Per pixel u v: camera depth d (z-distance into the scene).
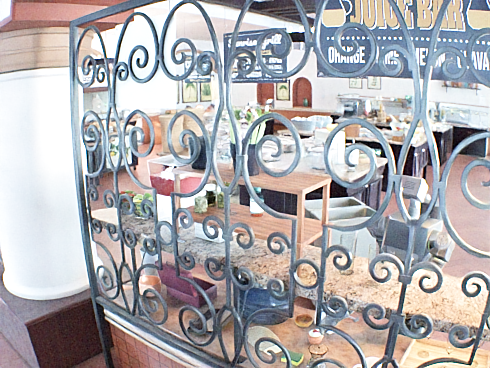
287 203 4.555
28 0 1.727
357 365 1.553
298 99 14.999
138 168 9.266
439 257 1.742
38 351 2.219
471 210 5.743
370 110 12.927
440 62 1.691
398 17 1.009
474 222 5.191
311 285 1.364
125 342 2.339
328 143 1.228
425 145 7.309
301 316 2.067
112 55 11.626
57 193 2.412
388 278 1.181
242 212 1.826
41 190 2.339
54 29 2.118
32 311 2.269
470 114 11.034
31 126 2.234
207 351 1.831
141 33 1.665
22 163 2.257
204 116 9.767
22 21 1.785
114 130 8.665
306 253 1.703
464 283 1.026
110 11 1.729
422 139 7.019
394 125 6.963
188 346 1.873
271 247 1.437
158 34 1.603
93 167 8.315
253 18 10.760
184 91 14.445
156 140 13.023
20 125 2.206
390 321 1.197
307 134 7.674
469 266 3.840
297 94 14.981
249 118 1.533
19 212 2.318
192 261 1.702
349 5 1.906
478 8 1.502
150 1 1.557
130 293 2.371
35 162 2.288
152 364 2.205
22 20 1.760
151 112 13.263
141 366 2.293
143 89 1.716
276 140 1.340
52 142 2.338
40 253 2.403
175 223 1.730
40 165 2.309
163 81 1.633
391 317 1.191
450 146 11.090
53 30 2.115
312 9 9.462
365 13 1.865
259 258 1.665
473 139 0.952
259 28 11.737
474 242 4.475
